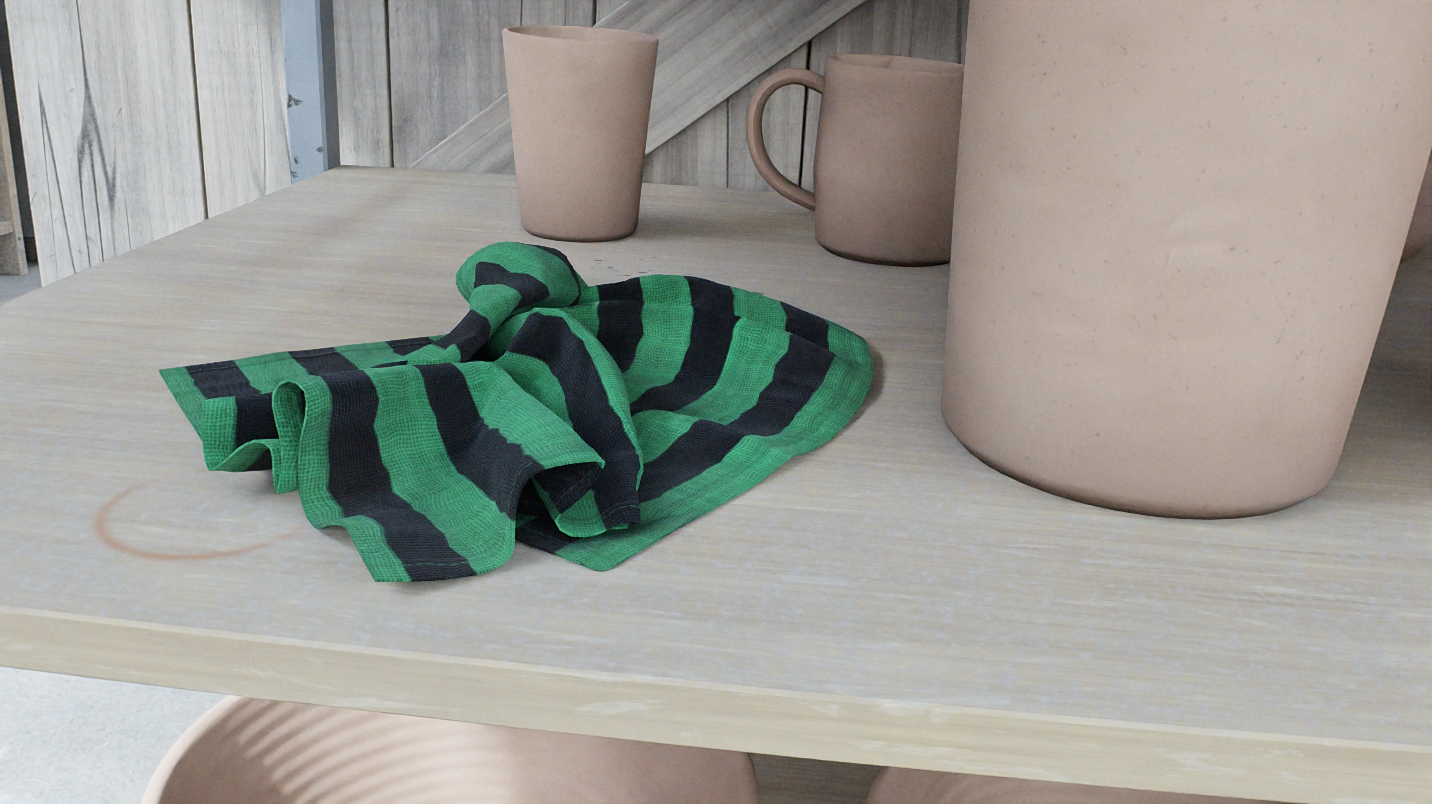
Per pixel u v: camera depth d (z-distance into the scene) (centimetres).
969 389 35.6
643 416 36.6
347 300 49.3
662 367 42.1
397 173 76.9
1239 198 29.2
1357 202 29.5
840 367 41.1
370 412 31.9
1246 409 31.3
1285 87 28.1
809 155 92.9
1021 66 31.4
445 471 32.7
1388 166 29.5
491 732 72.6
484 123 92.7
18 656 26.2
